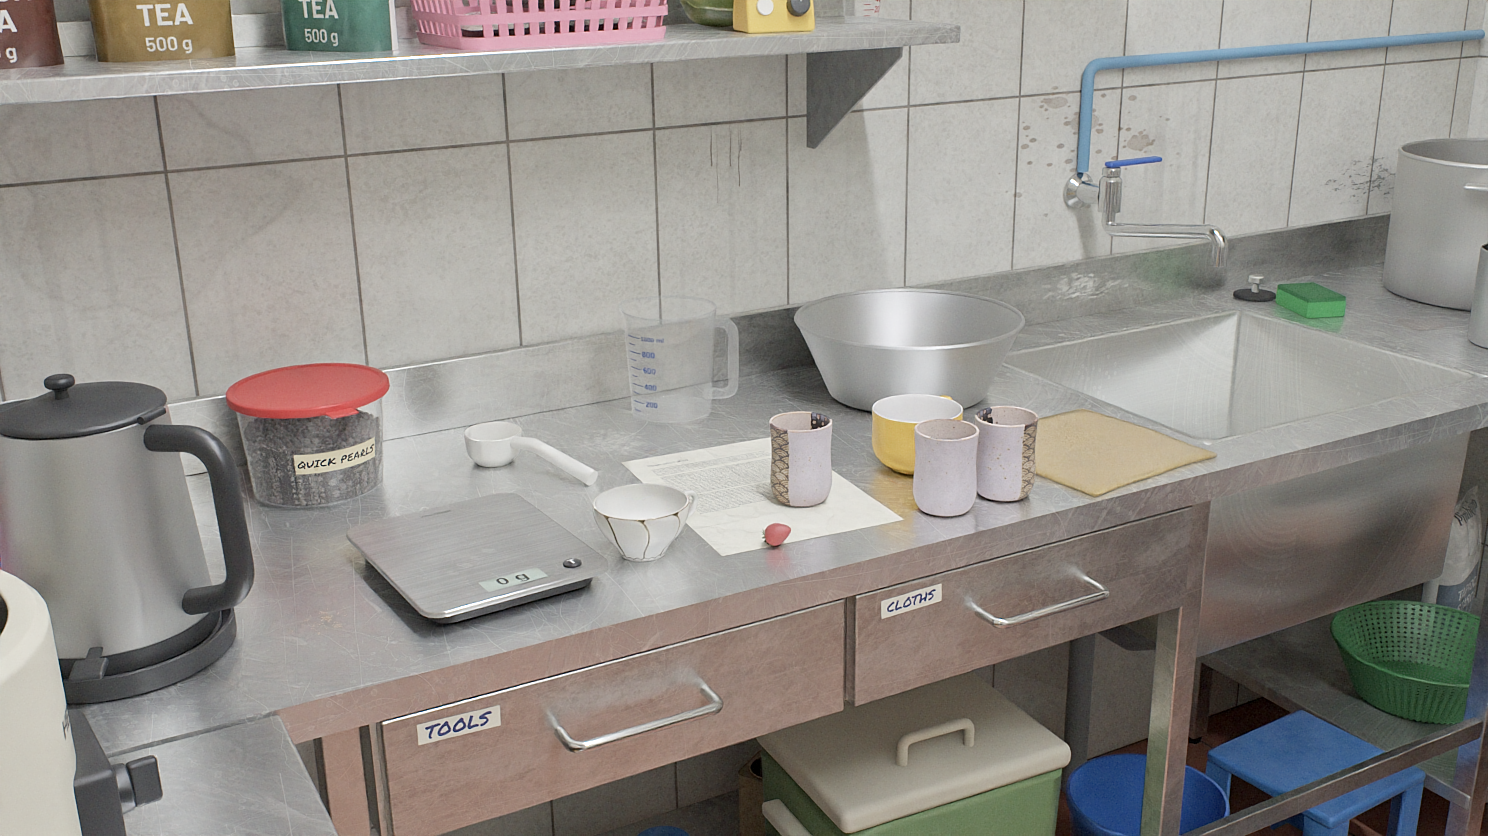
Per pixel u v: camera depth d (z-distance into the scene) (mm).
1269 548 1867
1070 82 2196
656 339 1798
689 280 1974
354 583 1415
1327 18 2421
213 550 1496
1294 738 2303
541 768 1332
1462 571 2622
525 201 1829
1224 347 2339
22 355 1597
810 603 1429
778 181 1998
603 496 1479
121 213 1606
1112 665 2607
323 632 1318
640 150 1886
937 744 1876
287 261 1707
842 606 1453
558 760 1339
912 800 1773
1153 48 2257
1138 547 1639
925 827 1794
